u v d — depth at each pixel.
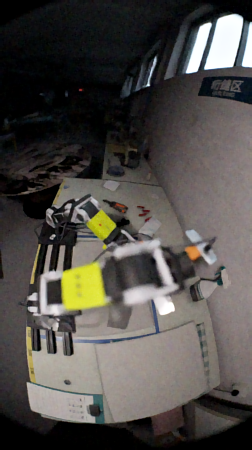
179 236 0.887
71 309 0.170
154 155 1.561
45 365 0.245
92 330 0.423
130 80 3.913
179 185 1.042
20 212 1.631
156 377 0.287
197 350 0.383
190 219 0.895
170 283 0.172
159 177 1.422
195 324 0.487
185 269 0.202
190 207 0.900
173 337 0.438
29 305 0.287
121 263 0.173
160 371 0.311
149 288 0.150
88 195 0.433
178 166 1.048
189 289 0.625
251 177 0.417
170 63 0.873
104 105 9.181
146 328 0.468
